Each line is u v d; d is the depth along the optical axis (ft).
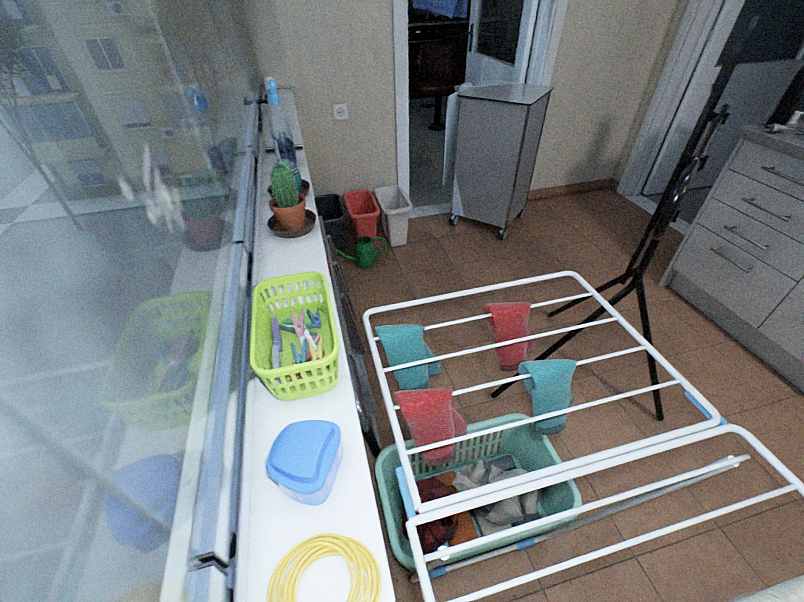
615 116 9.131
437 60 13.793
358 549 1.429
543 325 6.601
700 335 6.330
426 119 15.490
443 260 8.122
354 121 7.707
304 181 3.794
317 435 1.570
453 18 15.969
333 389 1.998
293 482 1.484
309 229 3.146
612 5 7.524
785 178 4.923
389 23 6.787
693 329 6.435
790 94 4.924
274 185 2.922
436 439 2.219
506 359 2.800
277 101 3.782
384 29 6.826
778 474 4.617
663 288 7.247
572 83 8.340
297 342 2.242
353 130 7.815
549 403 2.309
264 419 1.876
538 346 6.247
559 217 9.338
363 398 5.500
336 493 1.603
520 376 2.209
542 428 2.458
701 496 4.453
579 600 3.764
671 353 6.061
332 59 6.922
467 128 7.642
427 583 1.481
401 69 7.274
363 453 1.732
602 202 9.851
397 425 1.991
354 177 8.470
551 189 10.001
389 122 7.893
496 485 1.746
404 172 8.647
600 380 5.717
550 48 7.712
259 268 2.824
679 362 5.924
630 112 9.163
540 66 7.967
